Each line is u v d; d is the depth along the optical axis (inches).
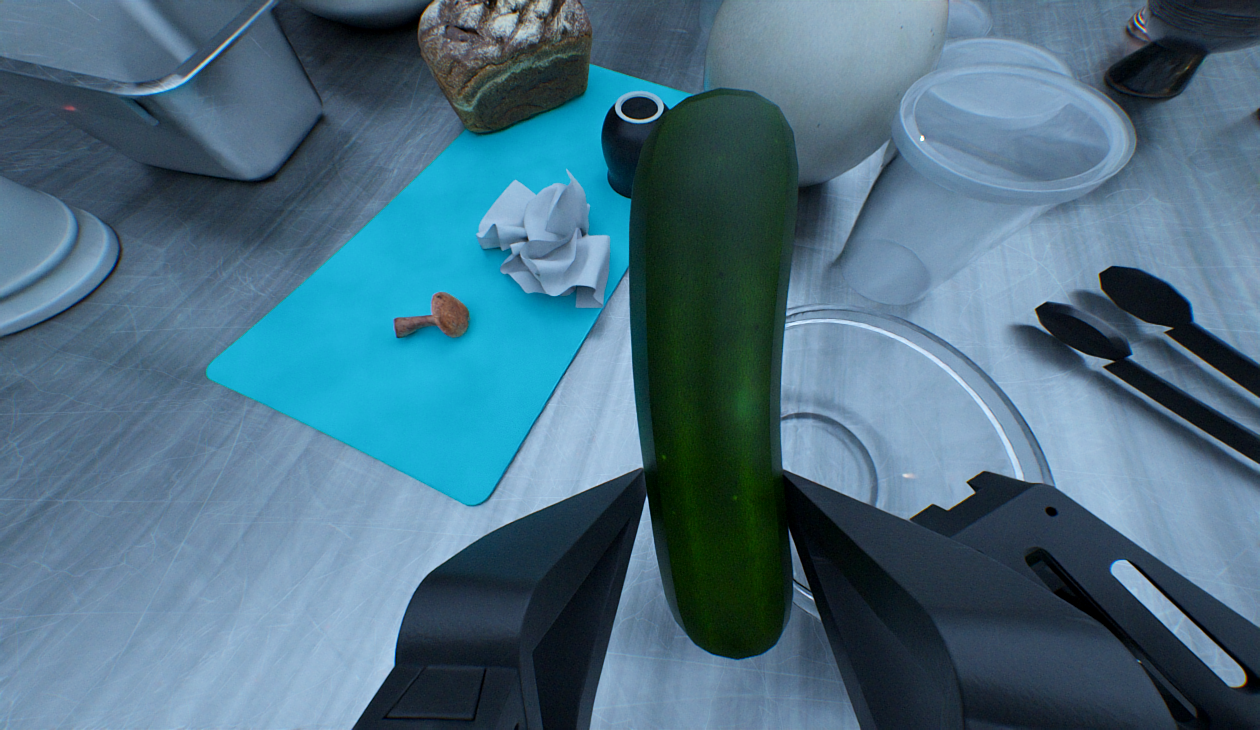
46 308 14.37
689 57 22.16
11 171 17.33
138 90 13.57
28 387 13.53
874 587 2.97
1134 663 2.21
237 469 12.38
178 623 10.82
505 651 2.53
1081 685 2.18
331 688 10.17
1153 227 16.71
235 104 15.73
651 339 4.39
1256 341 14.54
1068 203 17.33
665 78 21.34
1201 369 14.08
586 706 3.58
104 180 17.32
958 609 2.41
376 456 12.36
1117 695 2.16
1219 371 14.06
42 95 14.48
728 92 3.96
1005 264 15.97
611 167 16.35
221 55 14.74
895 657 3.54
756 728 9.84
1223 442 12.89
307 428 12.91
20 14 15.65
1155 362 14.17
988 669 2.22
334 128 19.18
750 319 4.15
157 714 10.13
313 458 12.50
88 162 17.70
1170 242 16.38
